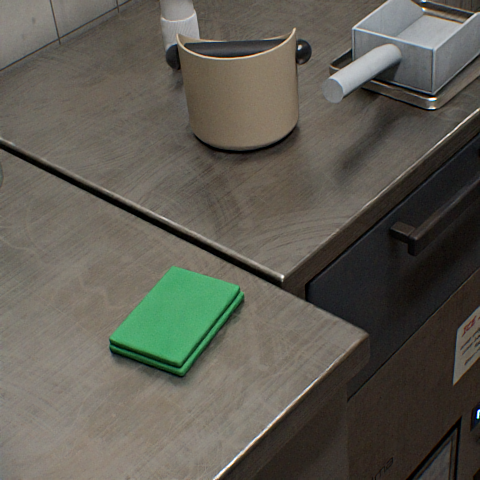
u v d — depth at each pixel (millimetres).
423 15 1175
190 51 943
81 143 1039
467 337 1253
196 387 760
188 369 772
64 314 837
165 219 927
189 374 771
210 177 972
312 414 766
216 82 946
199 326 789
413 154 973
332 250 895
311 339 789
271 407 738
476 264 1180
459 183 1057
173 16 1088
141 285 857
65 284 866
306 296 905
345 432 881
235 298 822
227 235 900
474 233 1140
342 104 1054
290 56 958
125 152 1019
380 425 1144
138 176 984
